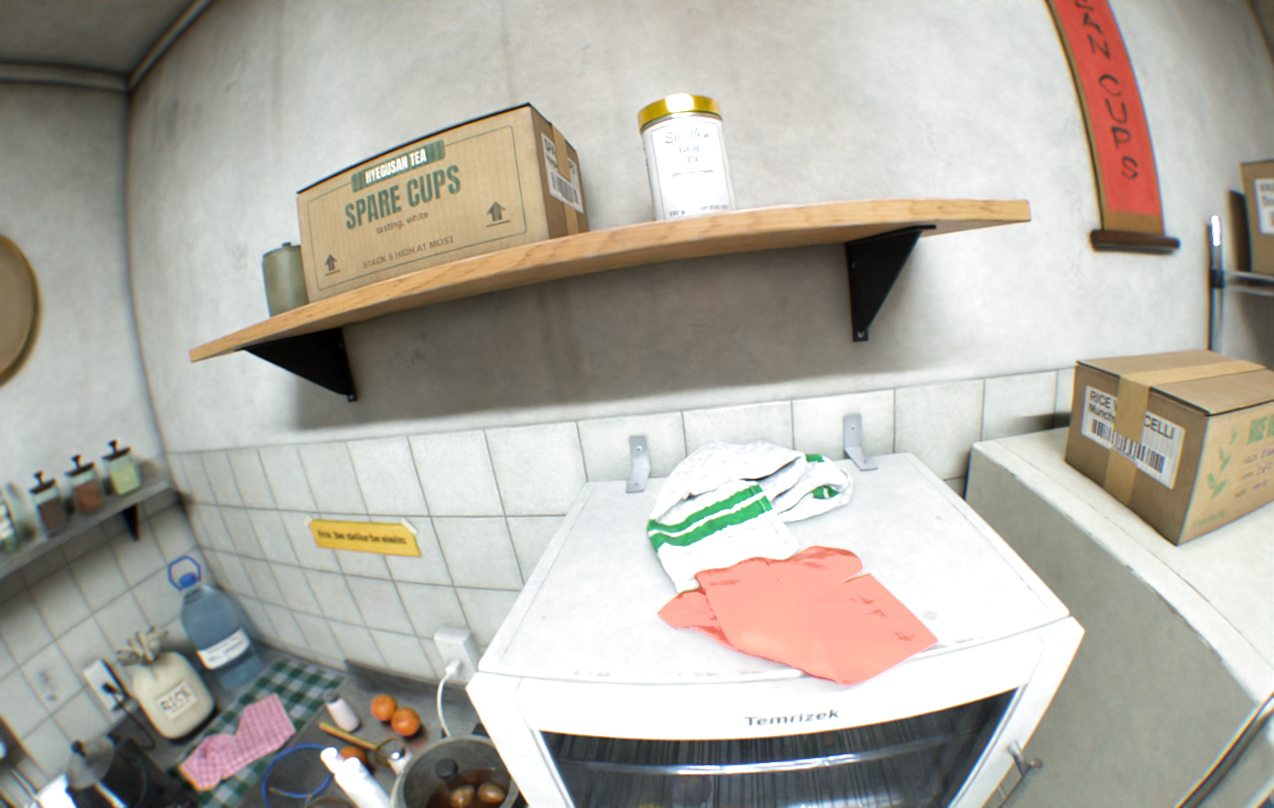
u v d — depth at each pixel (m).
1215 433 0.163
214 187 0.677
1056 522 0.327
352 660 0.927
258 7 0.557
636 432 0.636
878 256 0.436
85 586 0.573
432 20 0.534
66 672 0.424
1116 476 0.294
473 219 0.389
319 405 0.742
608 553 0.442
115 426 0.760
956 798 0.250
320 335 0.640
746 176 0.532
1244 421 0.145
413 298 0.433
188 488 0.918
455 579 0.770
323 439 0.759
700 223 0.329
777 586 0.308
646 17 0.493
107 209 0.691
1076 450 0.371
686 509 0.444
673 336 0.601
